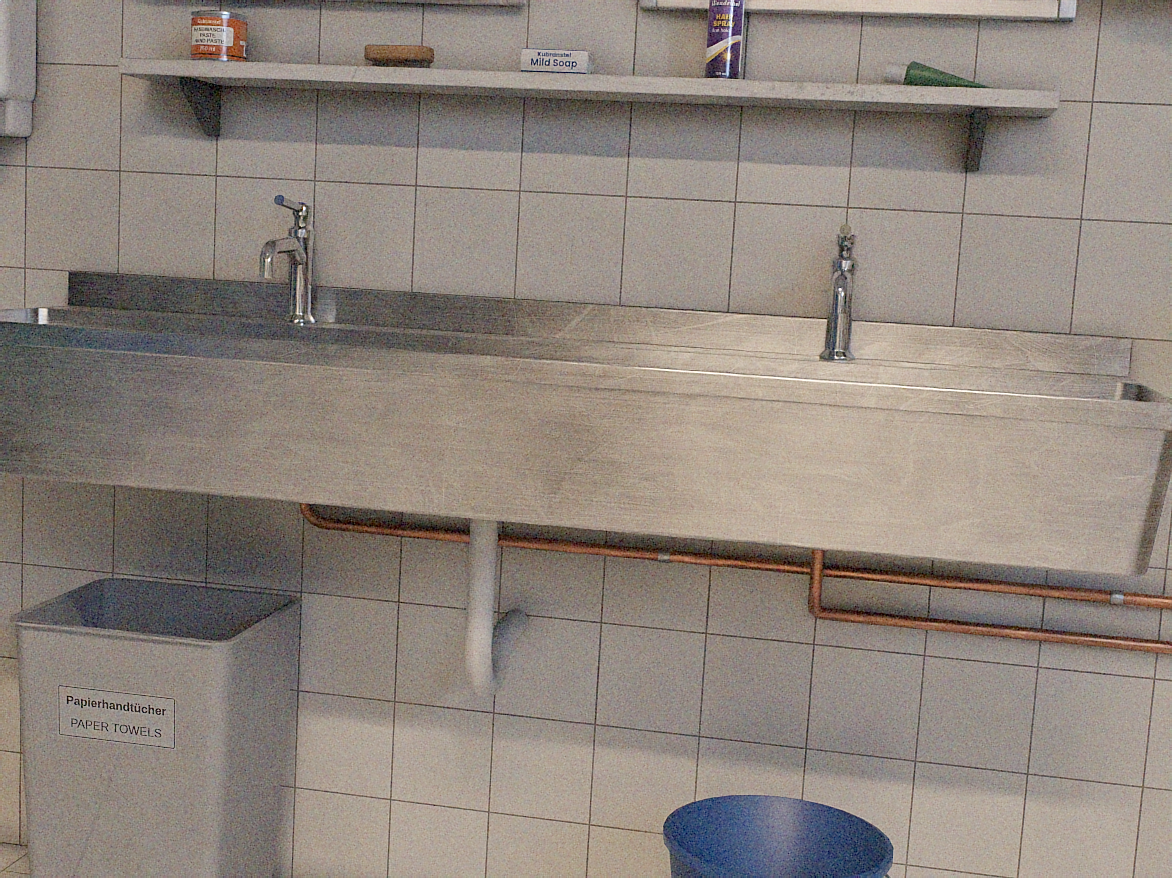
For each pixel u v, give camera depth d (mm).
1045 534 1650
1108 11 1956
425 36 2128
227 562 2275
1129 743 2057
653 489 1725
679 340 2095
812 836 2055
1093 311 2002
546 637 2195
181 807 1979
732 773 2166
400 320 2167
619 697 2185
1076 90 1975
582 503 1745
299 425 1792
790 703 2138
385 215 2168
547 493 1750
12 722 2375
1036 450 1632
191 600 2213
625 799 2200
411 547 2218
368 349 1750
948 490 1660
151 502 2288
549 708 2206
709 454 1703
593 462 1731
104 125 2233
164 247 2237
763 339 2073
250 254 2213
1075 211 1992
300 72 2043
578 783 2211
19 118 2212
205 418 1813
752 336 2076
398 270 2174
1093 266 1995
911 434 1655
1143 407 1597
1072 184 1989
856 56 2021
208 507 2271
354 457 1787
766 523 1708
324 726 2276
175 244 2233
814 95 1920
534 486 1751
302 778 2293
